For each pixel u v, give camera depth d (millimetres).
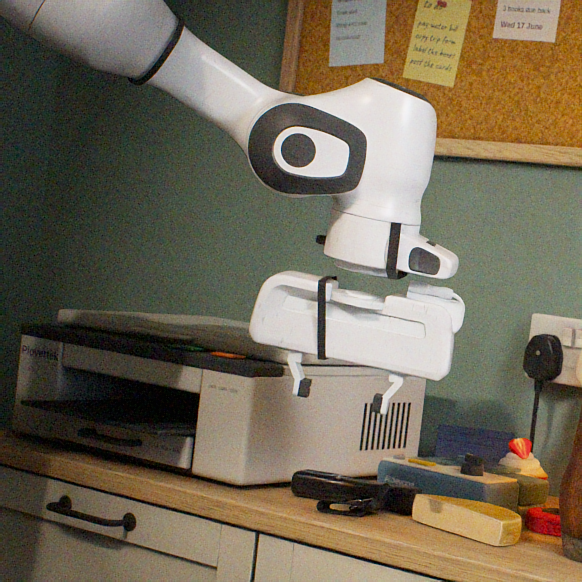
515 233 2113
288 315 1555
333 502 1723
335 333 1554
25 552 1922
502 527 1631
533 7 2091
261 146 1481
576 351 2017
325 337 1552
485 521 1646
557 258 2076
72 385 1976
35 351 1981
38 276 2629
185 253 2446
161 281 2472
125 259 2518
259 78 2371
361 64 2249
